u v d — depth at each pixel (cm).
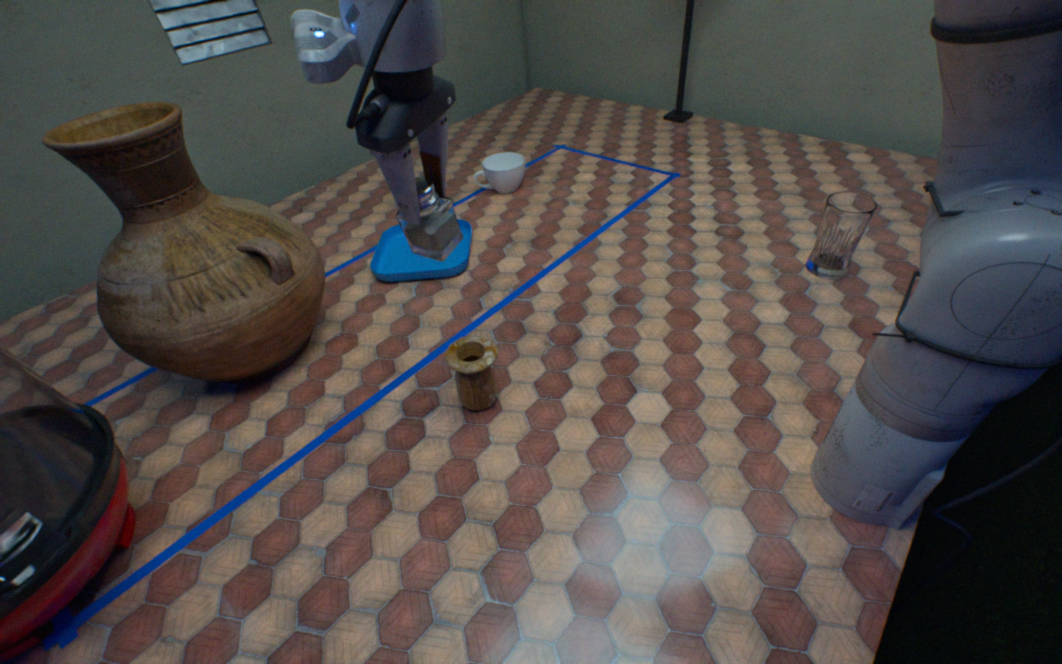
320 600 47.9
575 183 110.2
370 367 71.5
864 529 48.8
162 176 54.9
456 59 149.9
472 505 54.1
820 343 68.0
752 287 78.2
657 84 143.7
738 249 86.2
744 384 63.7
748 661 41.5
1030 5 23.9
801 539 48.6
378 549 51.2
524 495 54.5
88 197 99.0
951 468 134.5
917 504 45.2
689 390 63.7
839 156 109.9
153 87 99.7
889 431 41.2
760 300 75.7
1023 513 124.0
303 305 65.5
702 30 127.5
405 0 32.7
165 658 45.1
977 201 32.9
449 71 149.7
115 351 78.8
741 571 46.8
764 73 123.4
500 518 52.7
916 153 111.7
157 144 52.7
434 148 47.4
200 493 57.9
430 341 74.6
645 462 56.3
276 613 47.3
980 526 122.5
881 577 45.5
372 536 52.3
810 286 77.2
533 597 46.6
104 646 46.3
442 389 67.2
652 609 45.0
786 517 50.3
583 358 69.4
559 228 96.3
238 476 59.3
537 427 61.2
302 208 111.6
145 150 52.0
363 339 76.2
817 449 53.4
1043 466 132.8
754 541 48.8
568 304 78.6
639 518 51.5
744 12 119.0
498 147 129.2
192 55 102.9
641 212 98.4
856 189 98.5
